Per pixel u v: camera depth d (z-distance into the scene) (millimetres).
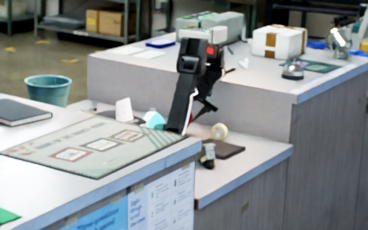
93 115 2764
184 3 8836
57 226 2090
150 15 9038
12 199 2075
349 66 3600
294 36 3671
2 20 9345
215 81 3146
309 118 3305
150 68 3426
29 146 2438
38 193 2119
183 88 2850
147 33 9112
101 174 2254
